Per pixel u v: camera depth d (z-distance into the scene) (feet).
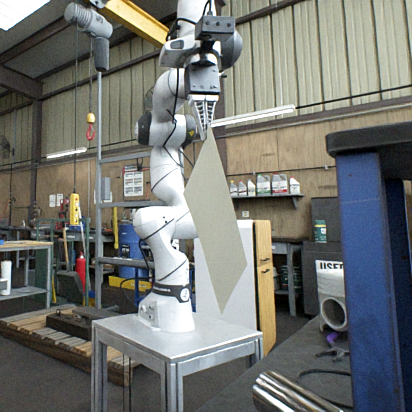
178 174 4.010
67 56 27.295
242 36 18.583
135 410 6.752
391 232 1.281
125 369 7.734
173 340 3.322
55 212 27.066
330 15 15.811
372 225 0.740
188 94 2.458
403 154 0.815
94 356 3.888
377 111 13.813
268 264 10.286
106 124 24.988
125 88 24.024
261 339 3.557
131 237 19.168
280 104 16.966
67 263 15.140
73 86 27.508
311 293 12.971
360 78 14.834
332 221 14.261
